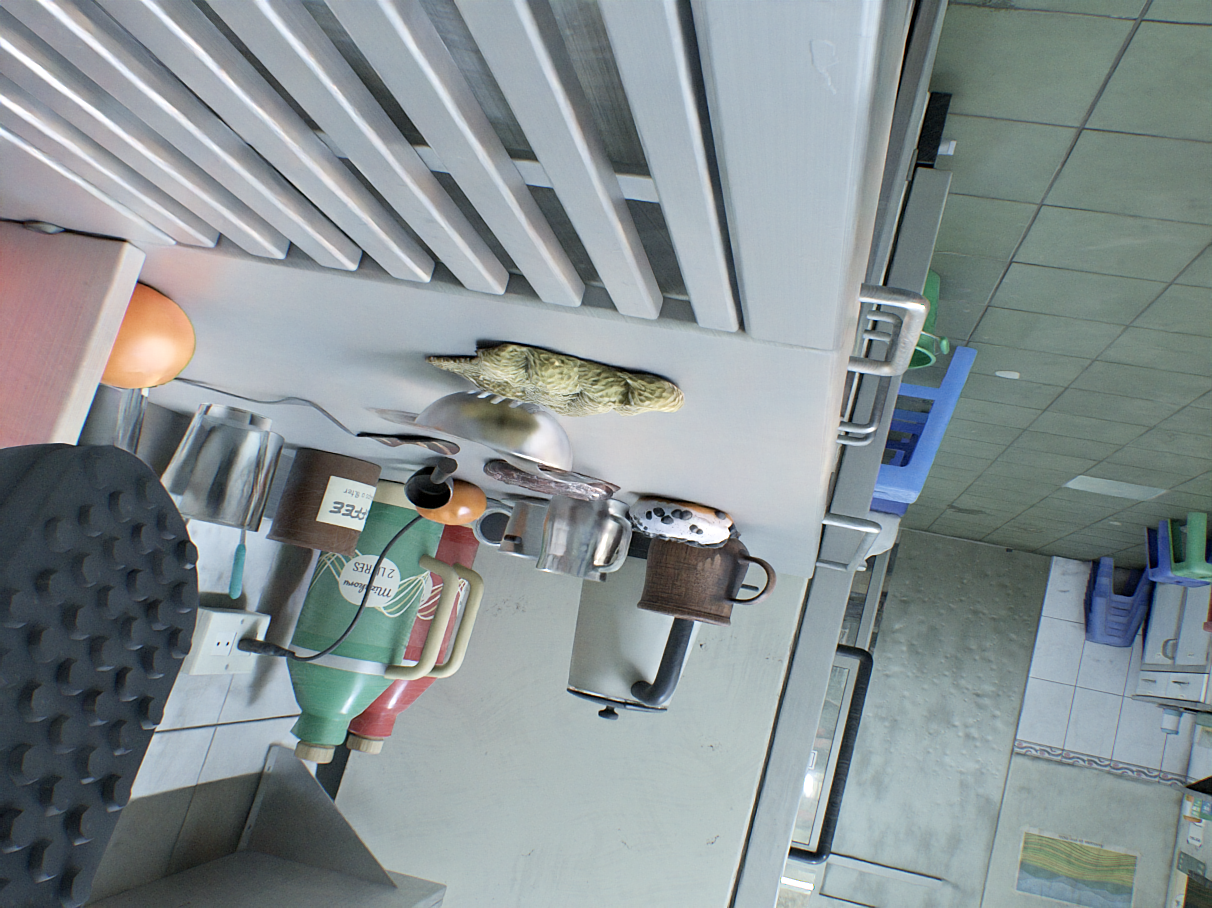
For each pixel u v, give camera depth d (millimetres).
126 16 239
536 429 532
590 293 394
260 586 1293
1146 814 6300
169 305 496
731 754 1497
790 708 1499
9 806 76
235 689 1297
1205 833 5868
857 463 1556
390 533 1279
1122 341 2682
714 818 1483
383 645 1273
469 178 289
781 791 1478
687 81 216
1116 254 2192
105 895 1142
